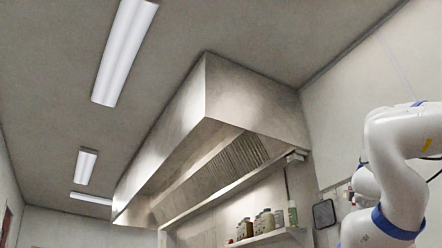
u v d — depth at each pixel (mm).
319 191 1926
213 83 1876
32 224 5234
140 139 3093
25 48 1859
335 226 1718
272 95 2186
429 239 1141
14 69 2034
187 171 3378
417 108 374
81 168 3594
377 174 380
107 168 3745
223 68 2018
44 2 1548
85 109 2580
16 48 1845
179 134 2015
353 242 439
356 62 1898
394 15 1644
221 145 2774
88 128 2870
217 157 2869
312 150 2107
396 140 363
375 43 1765
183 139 1921
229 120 1782
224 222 2954
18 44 1814
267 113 2034
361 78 1828
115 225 6301
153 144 2641
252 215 2557
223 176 2863
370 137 384
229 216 2900
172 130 2197
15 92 2286
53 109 2552
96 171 3832
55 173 3909
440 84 1280
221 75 1965
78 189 4487
